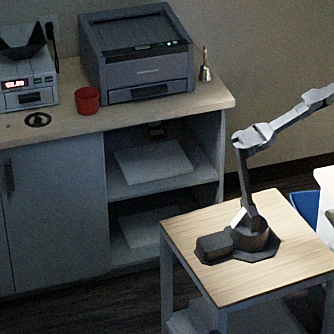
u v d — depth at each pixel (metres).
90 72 3.505
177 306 3.780
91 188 3.519
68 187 3.482
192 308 3.435
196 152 3.854
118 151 3.826
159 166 3.737
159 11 3.601
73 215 3.567
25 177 3.394
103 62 3.311
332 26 4.064
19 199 3.443
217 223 3.253
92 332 3.666
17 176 3.381
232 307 2.948
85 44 3.501
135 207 4.124
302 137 4.380
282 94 4.194
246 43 3.973
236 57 3.998
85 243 3.667
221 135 3.596
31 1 3.550
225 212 3.303
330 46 4.123
